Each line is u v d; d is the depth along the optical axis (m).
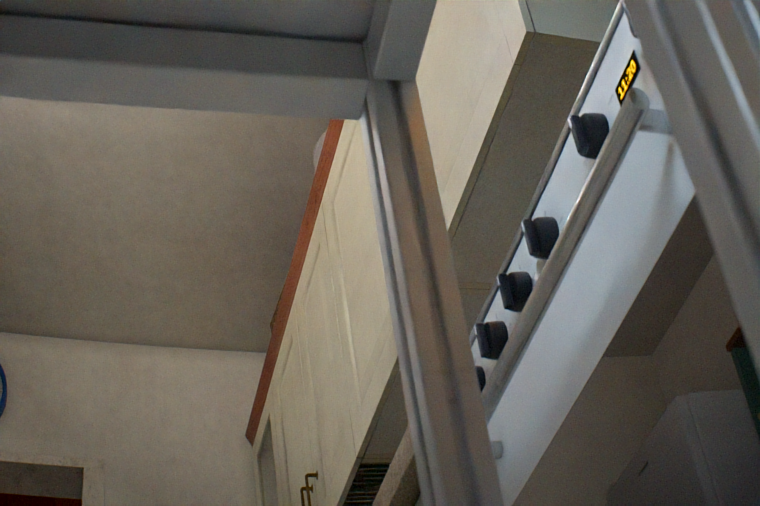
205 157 3.352
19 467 3.377
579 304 1.030
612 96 1.016
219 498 3.588
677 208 0.883
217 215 3.525
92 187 3.315
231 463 3.695
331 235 2.902
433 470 0.615
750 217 0.339
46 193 3.283
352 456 2.571
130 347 3.833
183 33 0.769
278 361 3.427
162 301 3.731
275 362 3.468
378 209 0.758
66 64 0.719
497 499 0.605
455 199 2.059
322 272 2.987
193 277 3.689
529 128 1.961
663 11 0.397
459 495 0.599
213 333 3.908
